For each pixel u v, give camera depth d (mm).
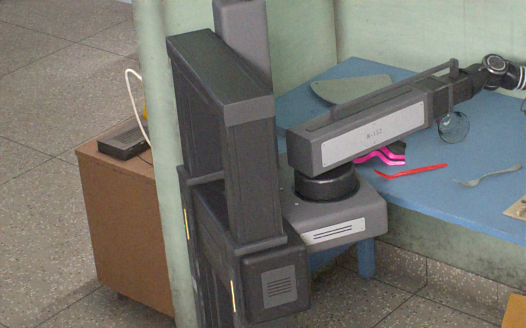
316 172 2833
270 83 2922
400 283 4129
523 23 3479
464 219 2988
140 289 4001
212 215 2834
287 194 2909
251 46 2866
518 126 3401
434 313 3960
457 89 3061
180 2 3404
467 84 3078
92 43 6267
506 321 3644
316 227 2806
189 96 2876
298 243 2692
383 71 3798
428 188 3133
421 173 3206
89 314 4099
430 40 3723
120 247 3983
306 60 3887
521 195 3065
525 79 3151
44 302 4182
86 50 6189
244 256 2661
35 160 5142
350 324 3943
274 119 2965
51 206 4779
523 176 3150
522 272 3833
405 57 3813
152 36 3425
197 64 2712
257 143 2580
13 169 5084
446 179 3167
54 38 6373
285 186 2944
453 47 3676
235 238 2678
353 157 2890
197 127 2914
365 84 3669
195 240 3020
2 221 4702
